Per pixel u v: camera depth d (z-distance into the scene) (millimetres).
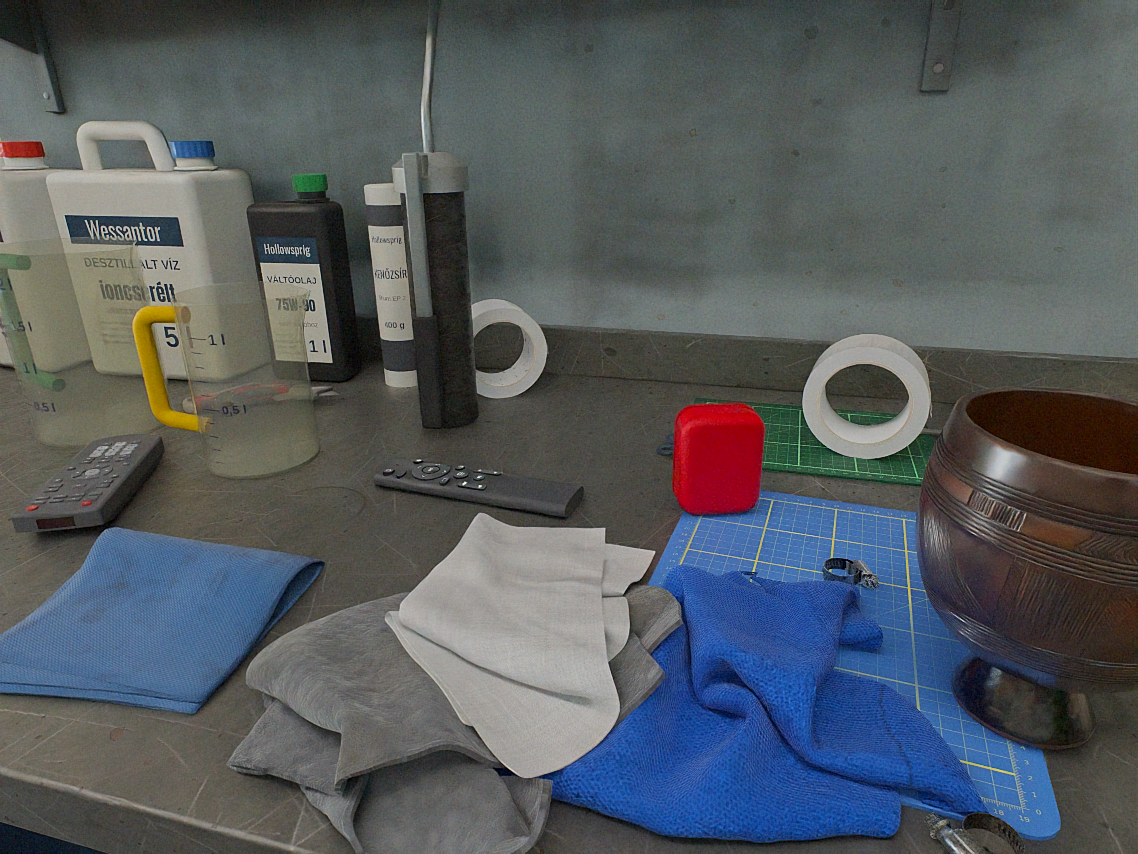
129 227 884
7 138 1096
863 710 387
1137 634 310
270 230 877
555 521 600
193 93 986
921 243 805
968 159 766
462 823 323
